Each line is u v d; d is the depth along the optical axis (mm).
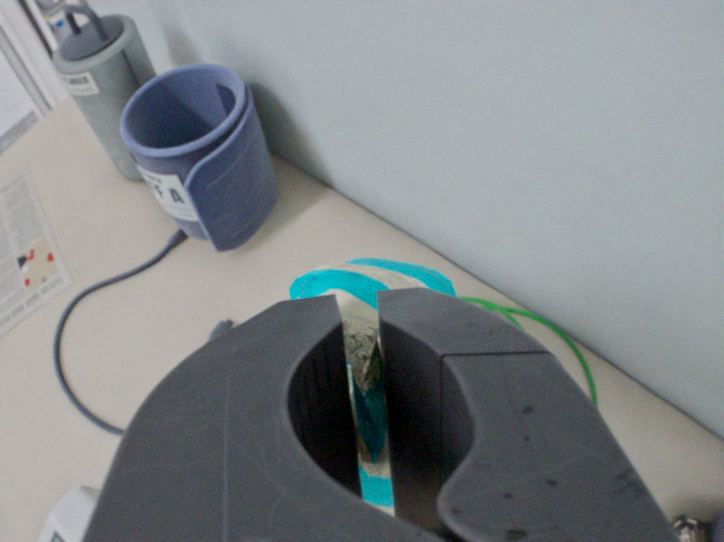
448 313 98
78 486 343
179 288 502
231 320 471
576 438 56
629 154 269
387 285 157
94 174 590
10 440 426
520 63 276
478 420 62
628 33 215
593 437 56
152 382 454
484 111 326
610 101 253
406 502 113
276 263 510
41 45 1469
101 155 606
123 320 487
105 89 452
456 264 503
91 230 547
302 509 51
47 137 636
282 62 436
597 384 428
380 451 131
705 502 362
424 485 100
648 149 257
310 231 526
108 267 520
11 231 556
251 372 79
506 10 254
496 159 353
